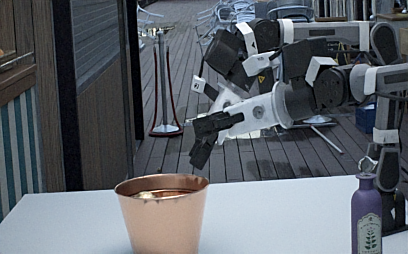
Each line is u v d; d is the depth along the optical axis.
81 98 4.563
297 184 2.384
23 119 3.195
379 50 1.806
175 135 8.503
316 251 1.805
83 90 4.694
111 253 1.883
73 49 4.372
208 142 1.721
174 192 1.908
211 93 1.773
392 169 1.852
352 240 1.632
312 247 1.833
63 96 4.364
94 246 1.940
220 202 2.250
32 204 2.347
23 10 4.299
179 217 1.737
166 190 1.910
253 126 1.432
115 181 5.892
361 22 1.807
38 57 4.335
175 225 1.739
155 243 1.750
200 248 1.880
